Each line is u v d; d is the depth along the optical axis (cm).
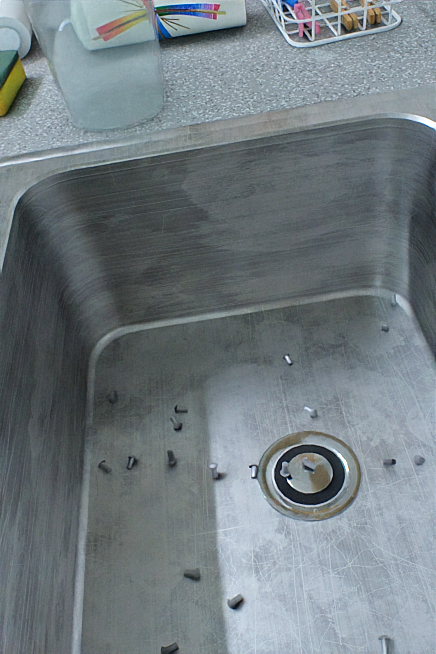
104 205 63.8
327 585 51.4
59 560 51.7
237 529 55.7
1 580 41.6
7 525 44.0
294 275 71.2
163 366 69.6
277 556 53.6
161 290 71.2
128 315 73.1
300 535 54.6
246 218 66.0
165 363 69.8
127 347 72.2
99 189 62.6
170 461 60.8
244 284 71.5
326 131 60.5
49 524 51.2
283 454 60.1
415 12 74.2
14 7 79.2
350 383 64.7
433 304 63.8
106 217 64.6
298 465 58.8
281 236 67.7
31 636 44.2
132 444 63.2
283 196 64.6
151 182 62.5
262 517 56.2
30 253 59.5
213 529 56.0
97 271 68.6
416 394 62.8
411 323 69.0
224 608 51.3
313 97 64.0
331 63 68.4
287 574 52.5
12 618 42.0
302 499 56.8
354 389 64.1
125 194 63.1
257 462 60.0
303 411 63.2
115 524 57.6
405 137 60.5
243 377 67.1
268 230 67.1
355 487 56.7
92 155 61.6
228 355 69.4
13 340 51.5
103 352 72.2
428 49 67.7
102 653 50.2
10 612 41.9
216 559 54.1
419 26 71.6
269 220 66.4
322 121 60.3
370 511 55.2
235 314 73.5
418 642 47.7
